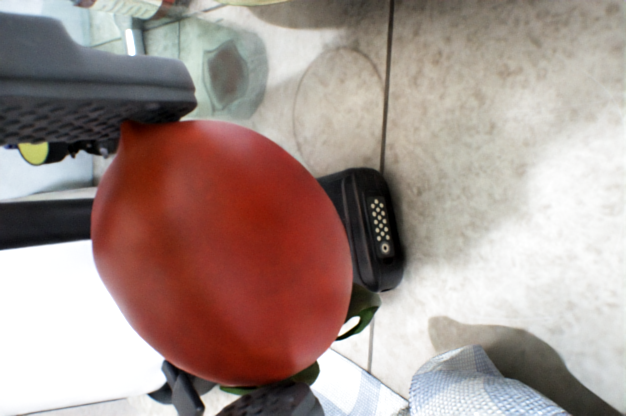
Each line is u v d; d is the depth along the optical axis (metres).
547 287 0.190
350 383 0.271
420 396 0.172
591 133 0.175
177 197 0.100
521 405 0.147
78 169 0.559
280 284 0.106
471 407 0.155
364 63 0.252
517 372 0.201
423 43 0.225
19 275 0.300
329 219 0.118
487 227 0.207
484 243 0.208
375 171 0.236
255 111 0.324
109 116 0.103
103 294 0.319
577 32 0.176
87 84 0.092
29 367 0.303
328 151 0.275
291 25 0.292
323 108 0.276
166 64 0.112
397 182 0.241
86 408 0.610
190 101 0.116
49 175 0.542
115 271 0.106
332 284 0.116
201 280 0.101
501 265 0.203
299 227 0.109
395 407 0.249
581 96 0.177
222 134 0.111
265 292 0.105
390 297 0.249
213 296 0.103
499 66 0.199
